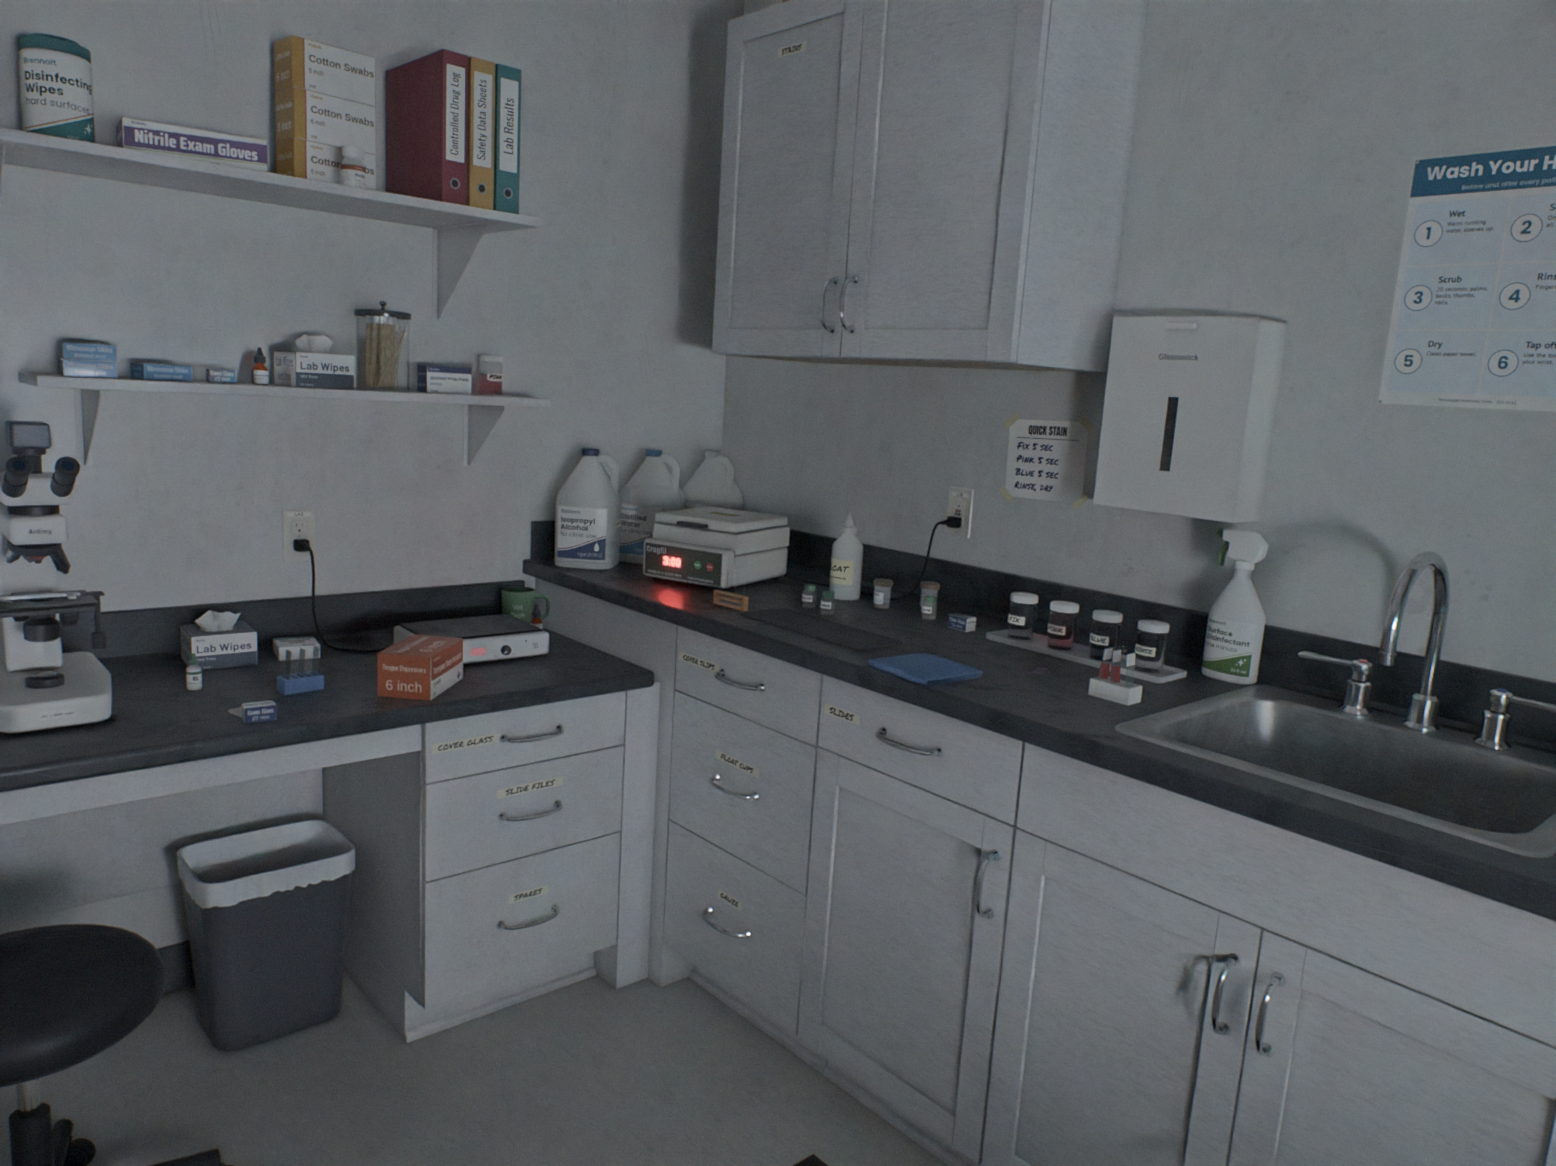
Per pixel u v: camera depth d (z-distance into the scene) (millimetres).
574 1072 2201
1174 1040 1555
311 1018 2293
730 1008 2462
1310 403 1926
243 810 2427
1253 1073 1461
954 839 1836
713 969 2365
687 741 2378
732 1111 2113
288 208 2296
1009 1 1959
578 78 2681
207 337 2236
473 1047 2262
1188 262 2075
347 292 2404
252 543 2362
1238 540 1951
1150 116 2111
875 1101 2144
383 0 2350
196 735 1802
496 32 2526
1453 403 1757
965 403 2497
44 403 2071
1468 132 1716
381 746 2038
